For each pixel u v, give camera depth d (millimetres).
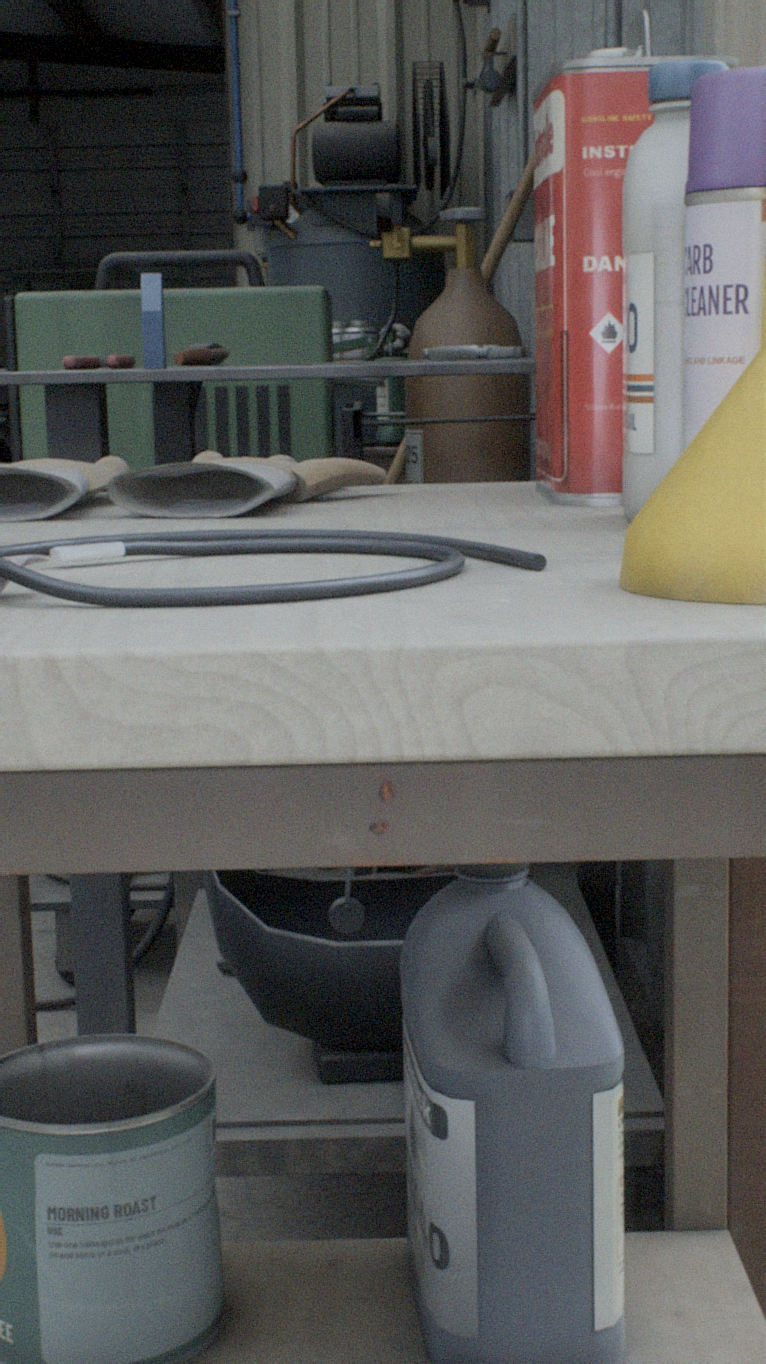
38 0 15892
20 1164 1128
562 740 582
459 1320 1111
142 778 611
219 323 2532
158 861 615
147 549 826
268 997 1699
